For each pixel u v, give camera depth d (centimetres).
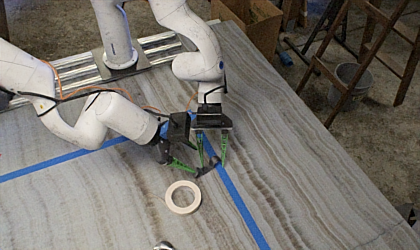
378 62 264.8
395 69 217.4
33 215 88.8
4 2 295.9
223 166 100.6
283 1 288.2
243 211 91.8
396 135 219.1
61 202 91.4
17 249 83.2
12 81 68.5
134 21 286.0
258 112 114.7
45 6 294.6
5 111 110.6
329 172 100.8
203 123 88.5
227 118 96.6
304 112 115.6
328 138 108.9
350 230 89.7
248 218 90.6
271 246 86.2
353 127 221.9
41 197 92.1
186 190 95.2
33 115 110.0
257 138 107.7
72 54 256.3
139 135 79.4
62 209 90.2
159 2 77.2
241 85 122.6
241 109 115.3
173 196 93.8
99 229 87.1
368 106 234.4
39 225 87.2
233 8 241.7
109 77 118.7
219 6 219.2
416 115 230.9
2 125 106.9
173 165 87.7
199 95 95.6
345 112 230.0
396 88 246.9
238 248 85.5
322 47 207.4
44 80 71.2
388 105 235.8
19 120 108.5
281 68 255.7
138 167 99.2
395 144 214.4
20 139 103.8
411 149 212.4
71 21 282.4
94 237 85.8
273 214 91.7
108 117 73.9
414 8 316.5
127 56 121.0
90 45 263.8
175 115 81.9
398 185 195.6
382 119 227.3
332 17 246.8
